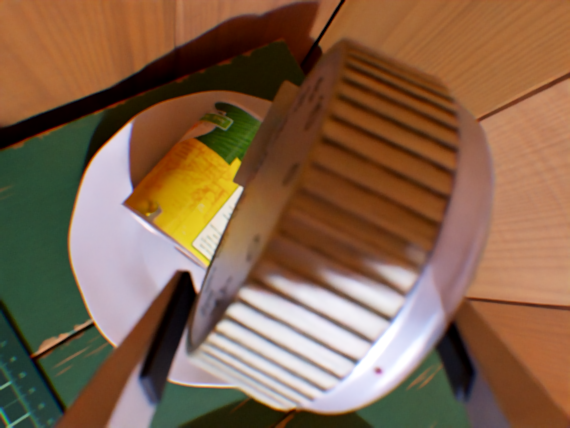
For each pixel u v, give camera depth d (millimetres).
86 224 261
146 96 307
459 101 342
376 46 394
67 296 267
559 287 351
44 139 279
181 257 287
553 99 275
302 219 58
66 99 295
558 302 361
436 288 63
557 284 352
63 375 259
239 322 65
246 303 63
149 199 224
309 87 106
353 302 61
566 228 316
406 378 336
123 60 288
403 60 373
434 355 349
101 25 240
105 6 227
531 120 296
